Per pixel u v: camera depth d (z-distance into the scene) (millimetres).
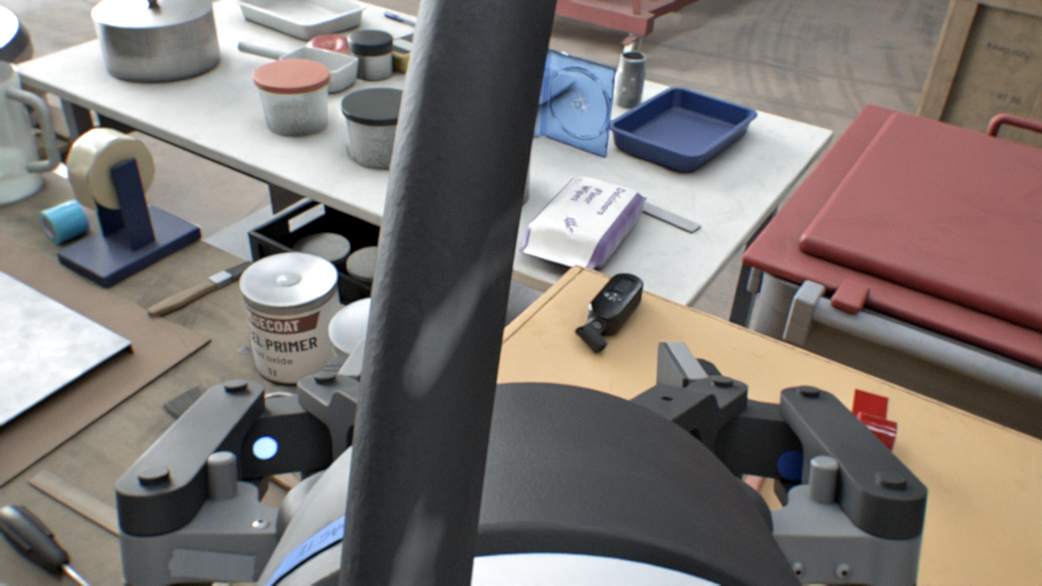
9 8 4067
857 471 156
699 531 87
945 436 768
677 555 81
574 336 854
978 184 1120
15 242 1315
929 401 805
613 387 796
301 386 196
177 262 1302
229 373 1110
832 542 148
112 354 1094
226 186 2823
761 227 1586
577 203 1162
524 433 102
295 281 1062
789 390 200
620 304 858
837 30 4403
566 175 1335
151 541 142
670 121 1506
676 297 1088
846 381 821
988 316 925
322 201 1265
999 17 2946
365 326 999
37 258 1284
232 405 183
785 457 195
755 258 996
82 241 1296
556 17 4348
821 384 816
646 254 1165
